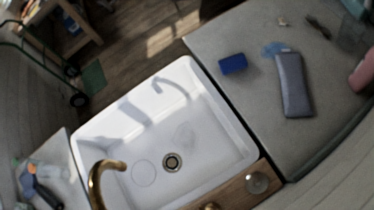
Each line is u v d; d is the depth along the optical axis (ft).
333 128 1.724
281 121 1.906
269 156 1.896
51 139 2.644
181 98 3.140
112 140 3.069
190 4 6.914
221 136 2.831
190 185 2.689
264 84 2.085
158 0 7.439
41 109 4.605
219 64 2.099
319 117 1.807
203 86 2.362
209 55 2.372
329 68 1.943
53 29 7.753
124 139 3.181
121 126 2.894
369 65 1.345
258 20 2.390
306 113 1.803
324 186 0.817
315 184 0.981
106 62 6.901
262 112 1.989
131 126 3.036
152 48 6.565
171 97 2.975
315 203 0.700
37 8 4.726
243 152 2.518
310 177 1.249
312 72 1.985
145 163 2.957
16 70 4.146
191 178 2.721
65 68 6.560
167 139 3.009
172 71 2.521
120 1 8.118
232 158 2.685
